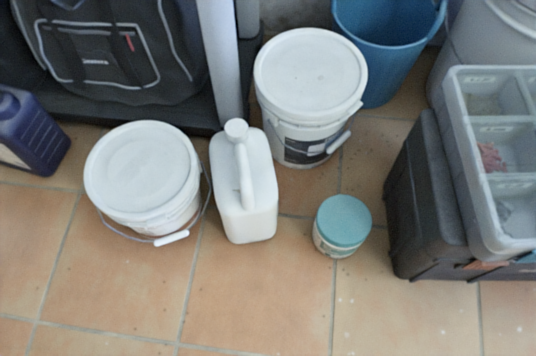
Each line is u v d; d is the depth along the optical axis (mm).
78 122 1060
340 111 784
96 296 897
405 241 806
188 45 847
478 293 890
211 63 788
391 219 920
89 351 847
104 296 896
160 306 886
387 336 853
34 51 877
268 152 799
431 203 676
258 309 881
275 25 1213
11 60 943
